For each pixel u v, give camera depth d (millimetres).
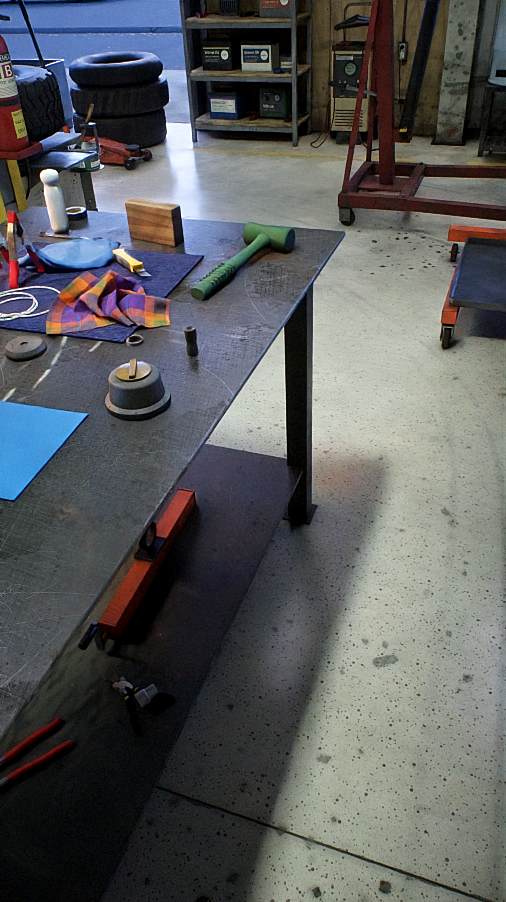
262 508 1874
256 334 1280
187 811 1445
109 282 1375
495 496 2174
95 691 1447
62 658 1516
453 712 1596
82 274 1401
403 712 1602
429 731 1562
